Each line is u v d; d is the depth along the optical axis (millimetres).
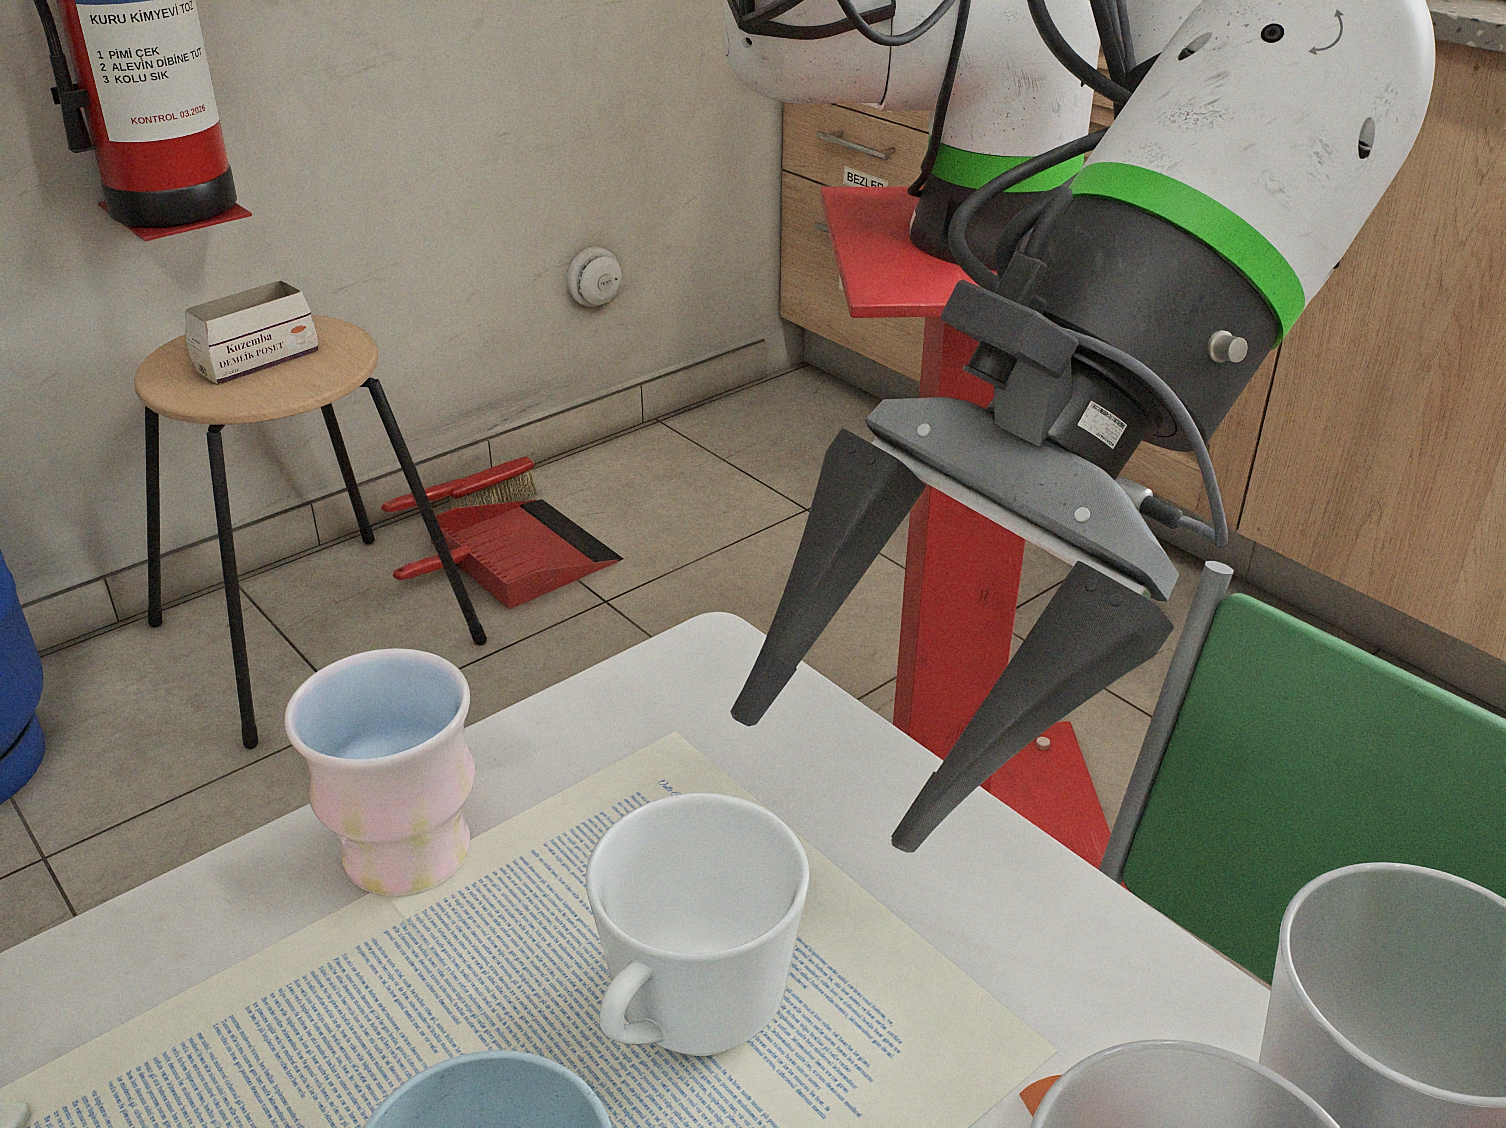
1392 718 650
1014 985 570
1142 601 476
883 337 2482
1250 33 495
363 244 2044
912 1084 529
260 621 2039
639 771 679
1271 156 484
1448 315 1665
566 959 580
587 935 591
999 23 1047
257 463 2084
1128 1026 552
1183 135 493
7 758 1701
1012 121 1089
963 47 1054
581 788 668
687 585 2124
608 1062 537
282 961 578
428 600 2087
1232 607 702
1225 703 713
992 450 522
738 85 2384
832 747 695
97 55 1565
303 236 1976
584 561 2171
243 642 1748
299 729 578
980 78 1074
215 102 1685
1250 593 2112
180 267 1876
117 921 595
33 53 1642
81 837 1661
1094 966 578
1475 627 1785
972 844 638
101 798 1719
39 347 1796
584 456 2466
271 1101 521
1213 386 497
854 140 2357
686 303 2525
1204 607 712
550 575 2093
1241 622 699
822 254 2530
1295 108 484
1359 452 1826
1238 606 699
